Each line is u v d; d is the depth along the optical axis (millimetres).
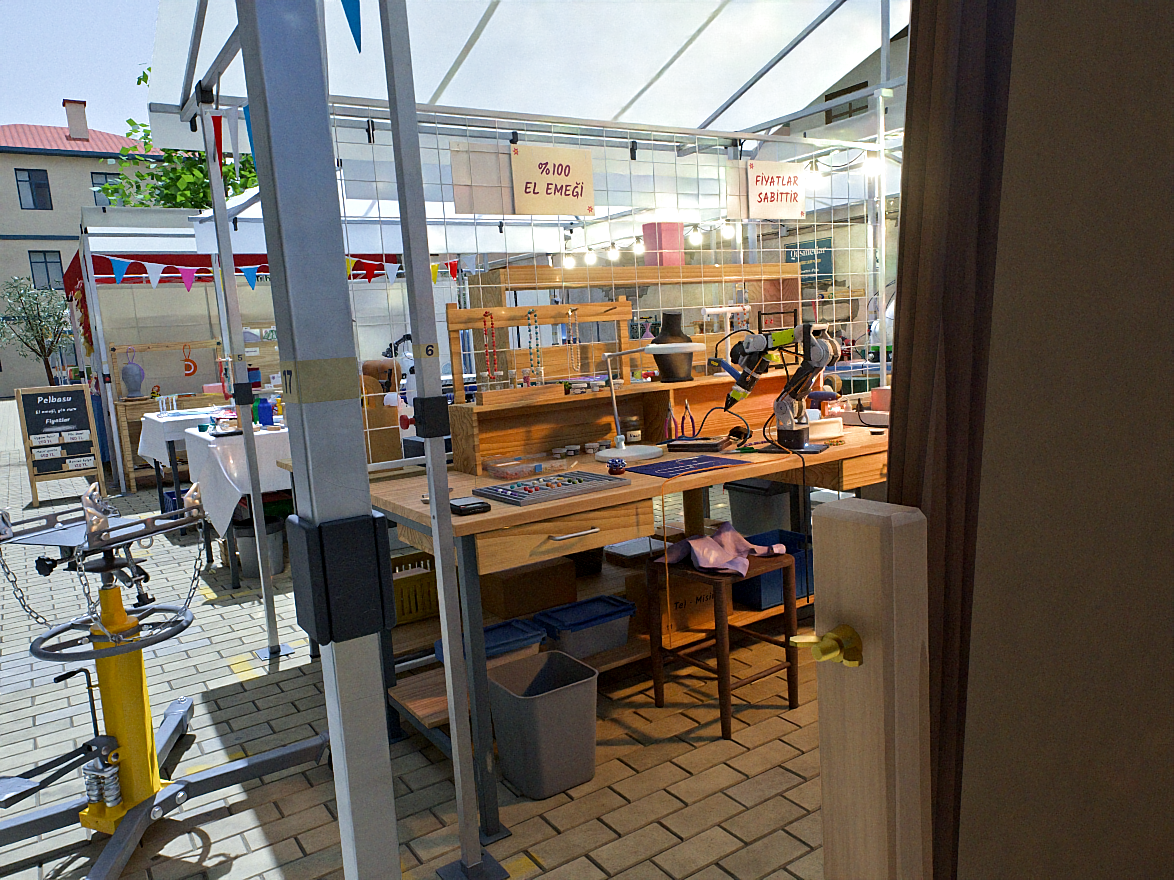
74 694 3024
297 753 2271
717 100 4303
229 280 3071
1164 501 535
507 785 2215
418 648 2750
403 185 1627
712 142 4236
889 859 385
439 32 3255
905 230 373
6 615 4043
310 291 538
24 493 7841
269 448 4221
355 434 561
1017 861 500
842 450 2503
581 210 2802
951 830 436
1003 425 425
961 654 417
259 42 511
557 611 2674
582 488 2083
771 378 3284
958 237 366
